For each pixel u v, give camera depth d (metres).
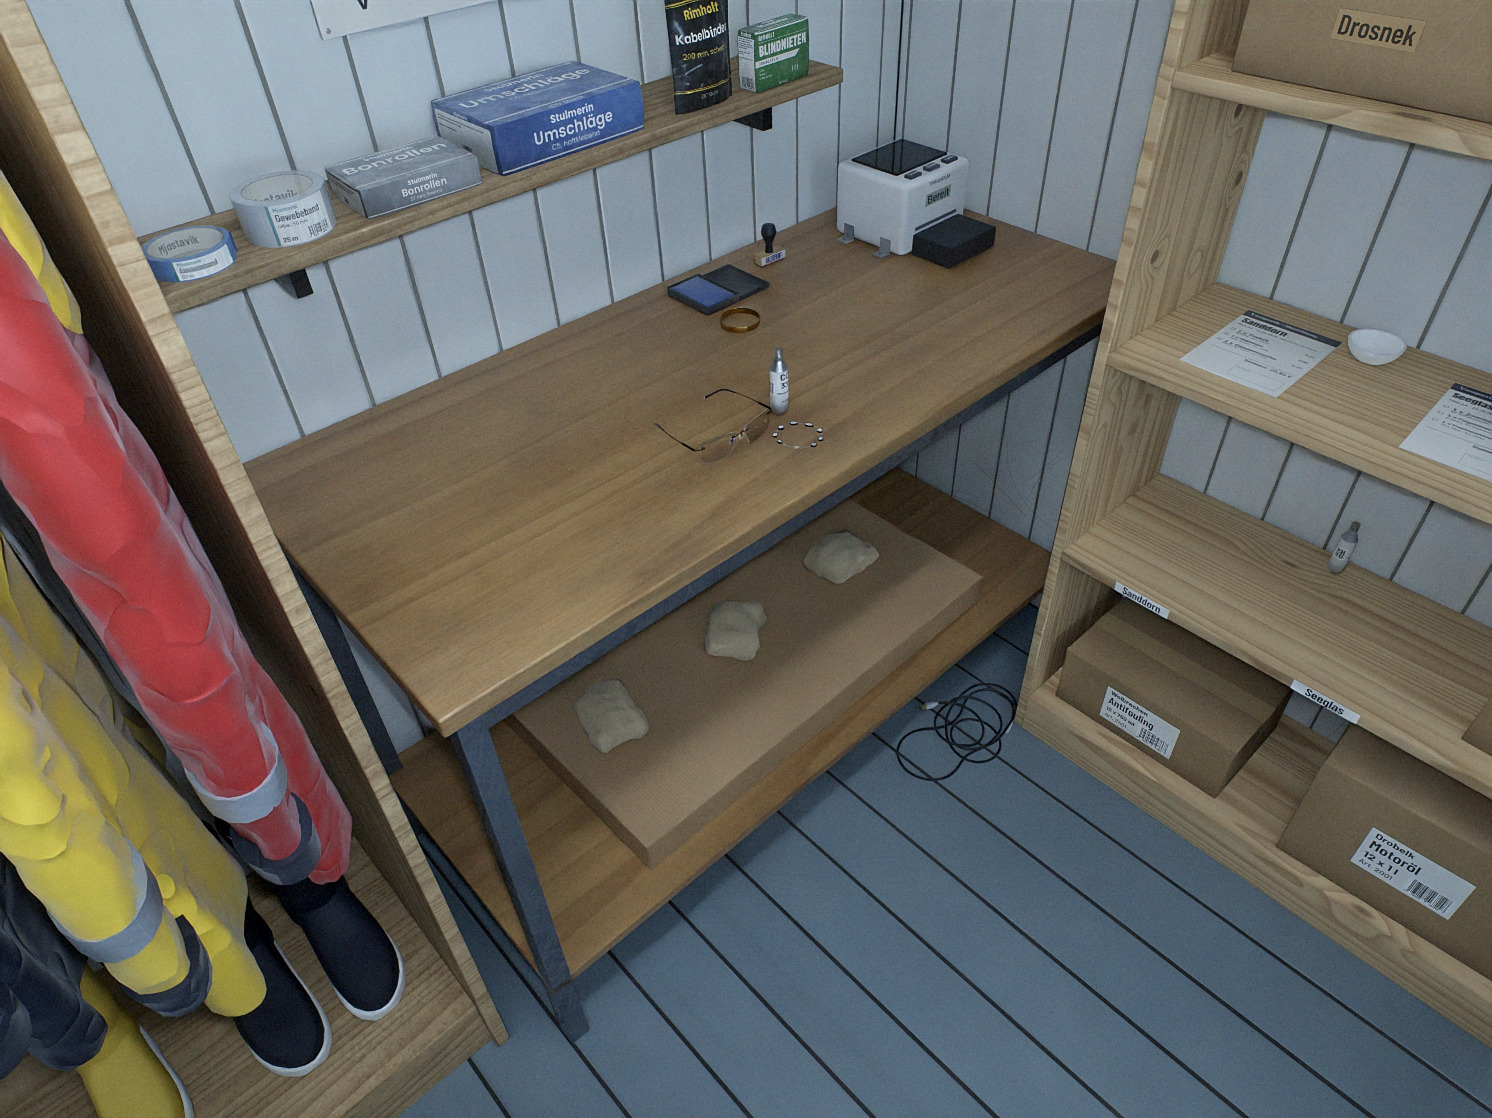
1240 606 1.651
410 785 1.803
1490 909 1.509
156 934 0.817
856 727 1.866
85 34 1.063
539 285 1.609
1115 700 1.907
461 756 1.144
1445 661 1.547
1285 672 1.542
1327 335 1.518
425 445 1.418
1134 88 1.616
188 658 0.706
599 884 1.642
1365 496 1.653
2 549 0.844
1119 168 1.700
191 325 1.275
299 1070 1.490
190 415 0.815
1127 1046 1.614
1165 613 1.660
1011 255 1.802
